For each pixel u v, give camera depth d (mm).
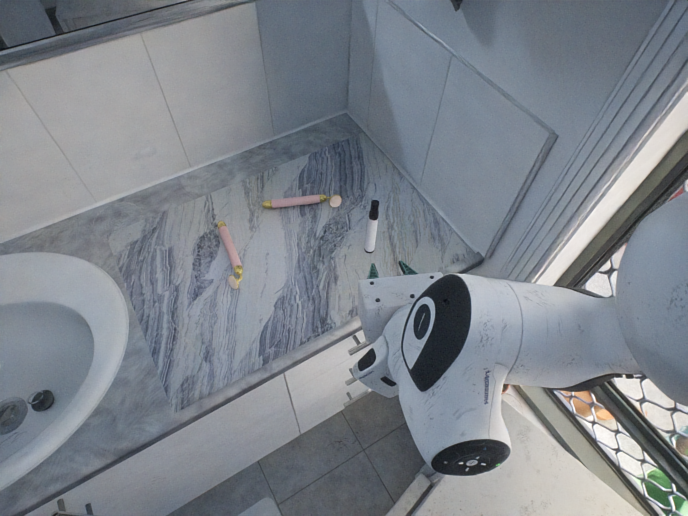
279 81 899
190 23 724
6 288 767
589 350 363
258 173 944
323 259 823
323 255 828
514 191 682
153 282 793
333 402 1184
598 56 488
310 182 929
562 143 578
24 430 764
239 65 826
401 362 459
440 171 832
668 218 179
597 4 465
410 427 412
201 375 700
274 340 734
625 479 1003
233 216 877
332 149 984
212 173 943
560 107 558
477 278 383
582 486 630
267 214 881
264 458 1347
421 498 1292
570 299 384
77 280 777
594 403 986
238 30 775
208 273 804
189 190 916
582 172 553
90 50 677
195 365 709
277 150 983
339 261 821
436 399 379
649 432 796
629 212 639
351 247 839
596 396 854
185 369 705
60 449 640
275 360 717
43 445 629
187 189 917
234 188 918
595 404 983
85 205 879
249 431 976
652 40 421
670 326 167
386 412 1426
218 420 817
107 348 708
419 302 401
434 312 372
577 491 627
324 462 1343
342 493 1297
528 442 662
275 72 878
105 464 637
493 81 635
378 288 564
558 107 560
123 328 734
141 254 825
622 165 514
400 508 1157
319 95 982
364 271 810
